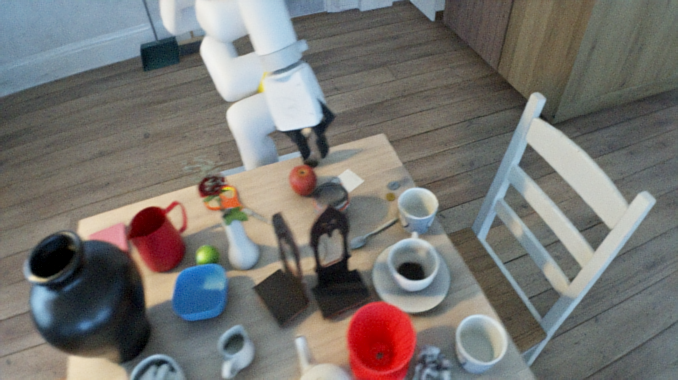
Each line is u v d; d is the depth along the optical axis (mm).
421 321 752
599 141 2234
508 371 690
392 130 2297
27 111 2499
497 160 2135
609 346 1480
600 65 2151
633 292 1624
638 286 1641
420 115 2383
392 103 2461
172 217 915
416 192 883
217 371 694
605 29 1973
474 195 1978
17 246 1794
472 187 2011
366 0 3218
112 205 1955
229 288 798
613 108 2437
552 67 2200
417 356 688
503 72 2622
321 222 662
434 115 2382
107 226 899
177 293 755
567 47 2057
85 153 2208
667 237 1801
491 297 1113
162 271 814
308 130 946
